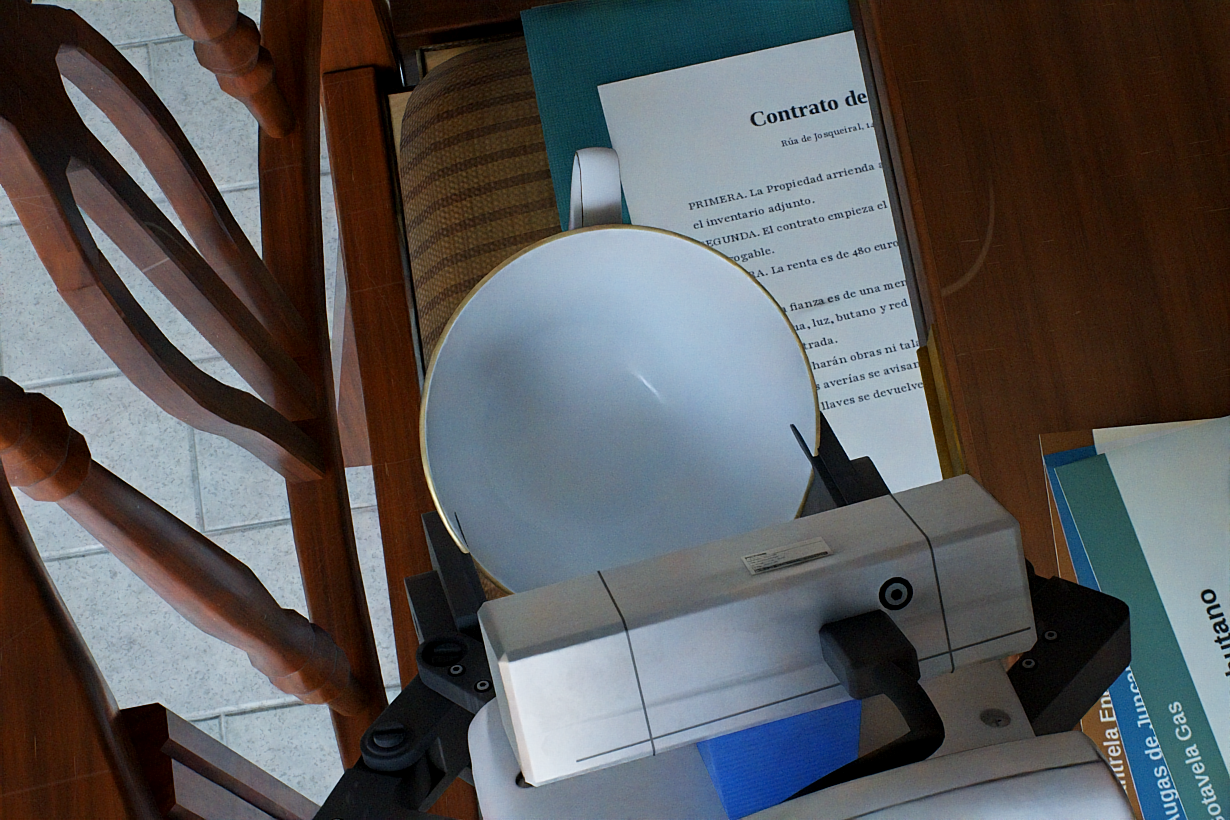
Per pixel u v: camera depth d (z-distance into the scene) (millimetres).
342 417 1429
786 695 462
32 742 505
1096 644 534
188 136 1570
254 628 767
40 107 700
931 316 719
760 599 455
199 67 1585
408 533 1033
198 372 793
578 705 454
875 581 459
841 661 446
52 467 619
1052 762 391
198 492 1496
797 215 1035
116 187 751
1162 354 708
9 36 688
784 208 1036
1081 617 541
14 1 698
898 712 499
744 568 463
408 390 1053
